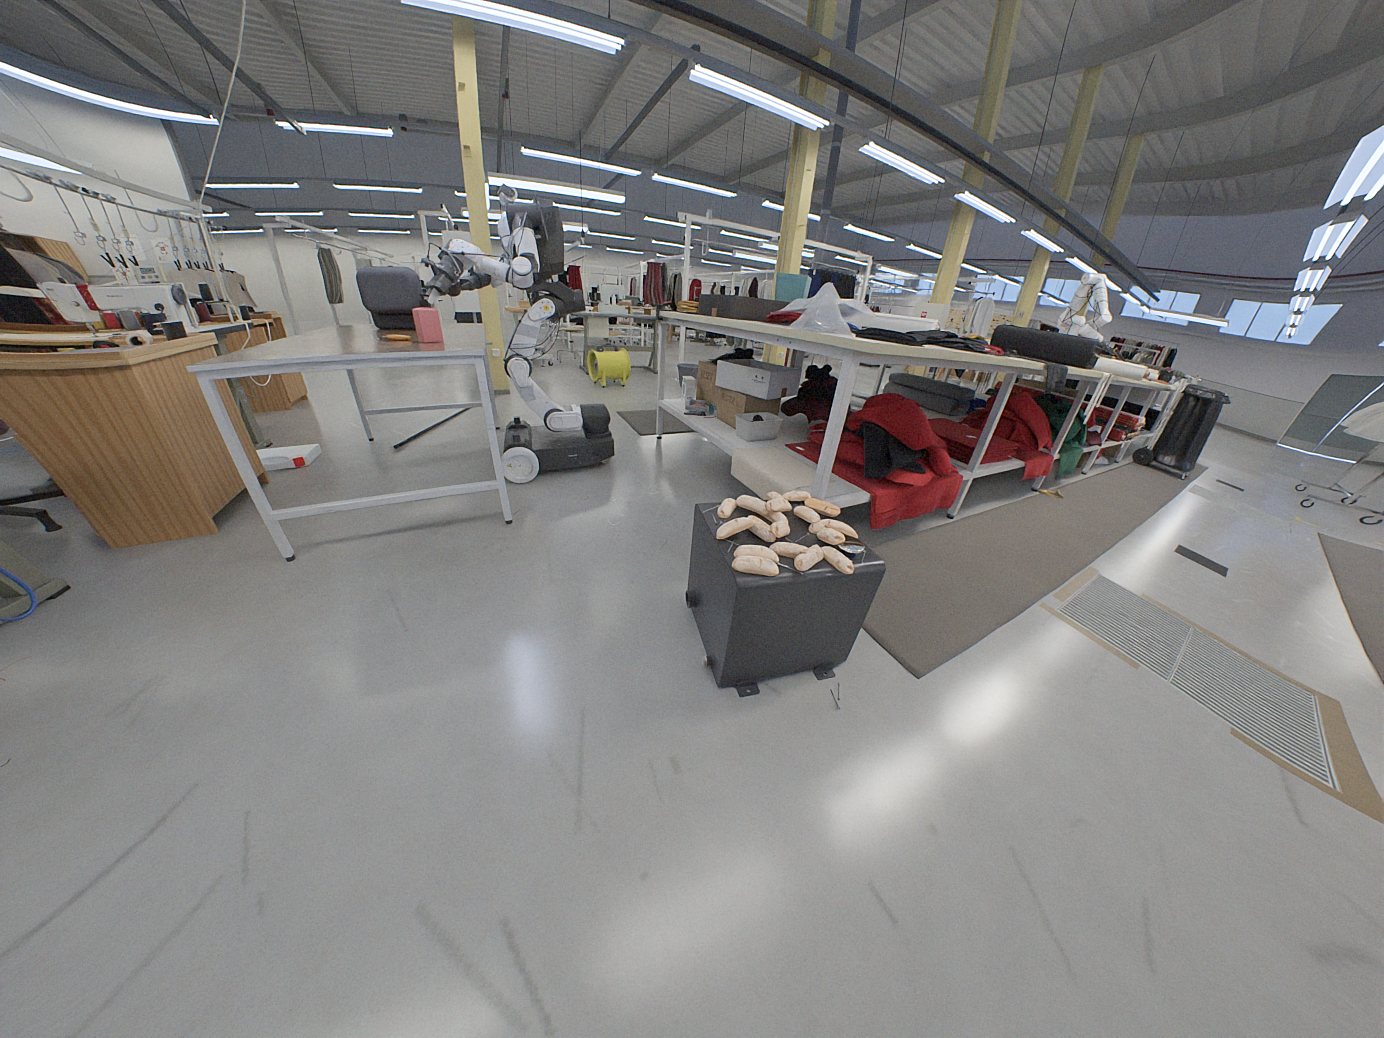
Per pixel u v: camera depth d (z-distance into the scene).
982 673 1.115
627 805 0.754
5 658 0.780
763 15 2.941
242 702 0.816
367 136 10.285
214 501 1.397
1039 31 5.039
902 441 1.613
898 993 0.498
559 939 0.551
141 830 0.547
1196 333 9.522
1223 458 4.791
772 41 3.008
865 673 1.101
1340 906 0.565
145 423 1.118
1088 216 11.458
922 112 4.162
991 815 0.752
